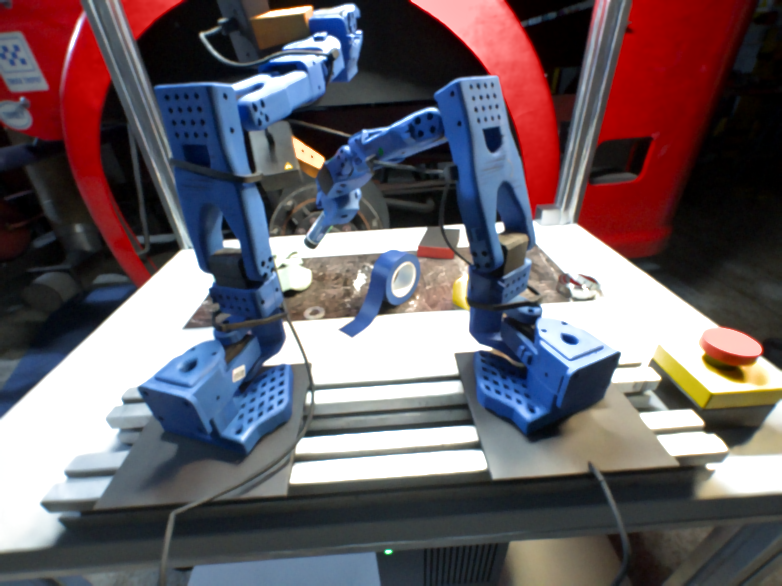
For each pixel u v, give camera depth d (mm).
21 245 1526
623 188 1148
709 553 425
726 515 292
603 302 503
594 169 1260
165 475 264
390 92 1200
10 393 1423
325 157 1761
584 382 253
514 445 270
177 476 263
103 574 889
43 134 1051
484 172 260
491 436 278
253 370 317
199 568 691
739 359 296
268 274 289
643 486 284
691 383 315
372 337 463
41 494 304
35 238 1869
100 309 1931
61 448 343
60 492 263
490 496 281
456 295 507
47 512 291
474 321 330
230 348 290
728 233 2386
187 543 274
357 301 537
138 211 1836
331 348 449
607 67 601
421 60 1151
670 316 468
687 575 460
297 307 531
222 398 268
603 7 564
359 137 351
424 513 275
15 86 985
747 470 291
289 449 267
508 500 280
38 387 416
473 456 271
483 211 262
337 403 324
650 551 871
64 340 1704
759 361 392
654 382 329
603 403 299
